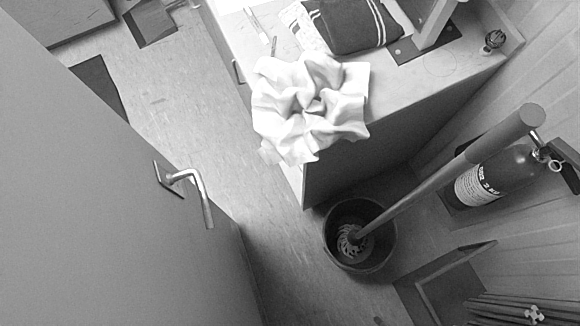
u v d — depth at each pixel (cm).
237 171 178.5
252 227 170.9
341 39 87.3
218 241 105.6
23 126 31.5
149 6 205.5
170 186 71.4
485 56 91.6
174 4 199.5
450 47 92.9
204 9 151.8
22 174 29.1
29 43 37.5
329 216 149.6
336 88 88.9
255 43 94.2
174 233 64.8
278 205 173.6
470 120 119.2
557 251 108.4
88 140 43.3
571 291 110.4
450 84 90.1
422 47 90.9
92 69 194.3
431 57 92.3
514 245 127.1
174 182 72.5
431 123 120.7
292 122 85.7
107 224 40.6
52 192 32.3
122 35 200.9
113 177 46.8
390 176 176.5
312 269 165.3
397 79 90.7
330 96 83.0
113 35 201.0
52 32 182.0
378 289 162.4
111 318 34.6
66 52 198.6
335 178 129.4
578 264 102.8
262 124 87.9
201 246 82.0
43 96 36.6
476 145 47.7
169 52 197.5
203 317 64.3
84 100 46.3
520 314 118.5
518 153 91.2
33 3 164.8
